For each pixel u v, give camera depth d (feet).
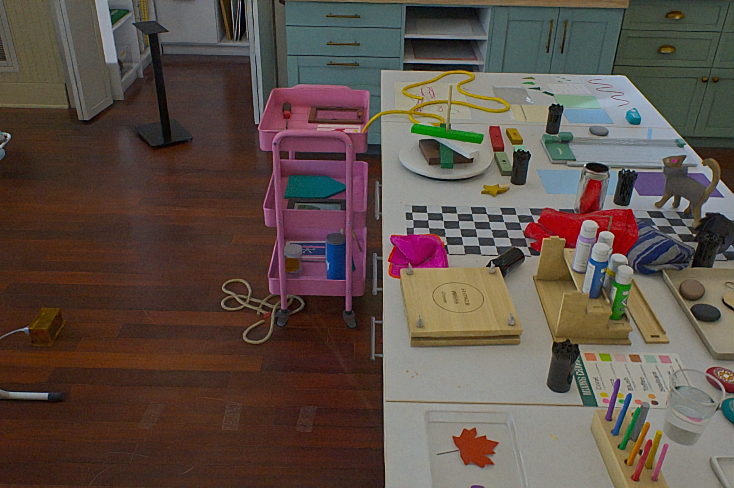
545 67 12.033
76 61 13.541
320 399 7.728
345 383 7.950
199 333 8.646
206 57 17.983
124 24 15.932
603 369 4.031
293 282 8.497
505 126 7.095
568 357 3.728
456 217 5.495
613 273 4.212
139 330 8.673
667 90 12.976
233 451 7.085
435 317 4.218
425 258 4.903
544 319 4.422
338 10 11.574
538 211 5.603
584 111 7.456
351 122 8.247
